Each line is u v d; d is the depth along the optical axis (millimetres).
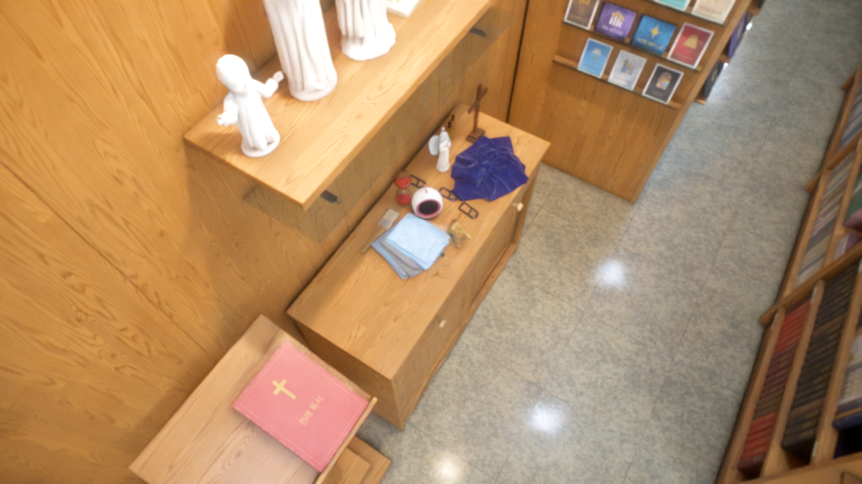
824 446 1595
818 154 3130
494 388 2437
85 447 1222
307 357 1403
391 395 1862
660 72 2272
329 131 1036
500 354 2520
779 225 2880
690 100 2299
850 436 1601
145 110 938
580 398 2411
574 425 2351
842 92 3386
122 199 984
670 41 2159
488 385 2444
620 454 2288
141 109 930
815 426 1718
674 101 2343
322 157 1002
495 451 2297
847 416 1572
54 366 1033
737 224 2885
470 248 1850
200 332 1398
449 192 1969
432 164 2045
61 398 1087
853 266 2026
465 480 2239
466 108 2196
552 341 2551
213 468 1304
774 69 3500
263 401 1338
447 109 2167
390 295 1760
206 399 1349
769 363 2294
